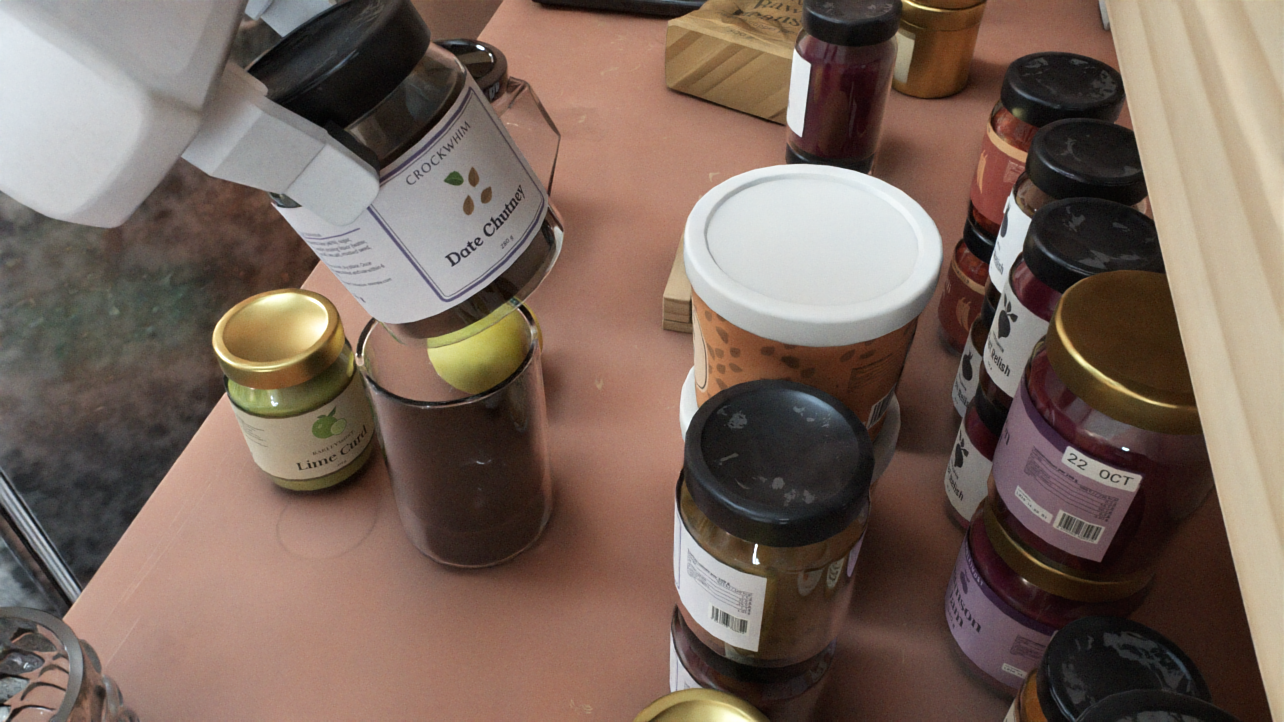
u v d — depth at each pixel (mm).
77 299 1105
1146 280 369
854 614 494
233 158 237
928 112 824
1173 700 275
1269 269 108
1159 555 384
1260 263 110
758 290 375
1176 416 328
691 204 737
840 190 420
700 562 348
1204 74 136
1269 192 111
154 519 537
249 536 529
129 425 1231
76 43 179
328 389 510
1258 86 125
